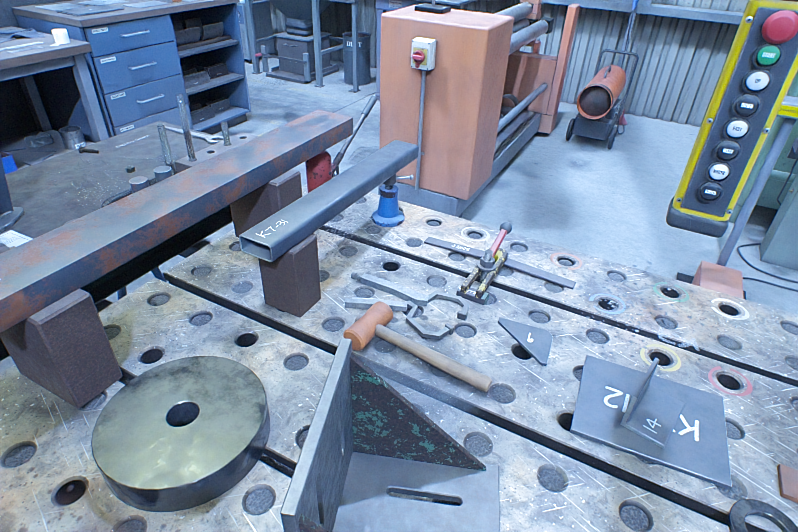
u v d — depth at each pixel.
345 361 0.670
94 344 0.873
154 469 0.736
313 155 1.319
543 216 3.167
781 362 1.051
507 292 1.209
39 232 1.252
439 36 2.475
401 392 0.947
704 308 1.188
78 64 2.877
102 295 1.292
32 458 0.808
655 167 3.860
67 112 3.365
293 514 0.496
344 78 5.353
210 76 3.973
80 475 0.788
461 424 0.893
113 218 0.936
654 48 4.521
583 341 1.080
